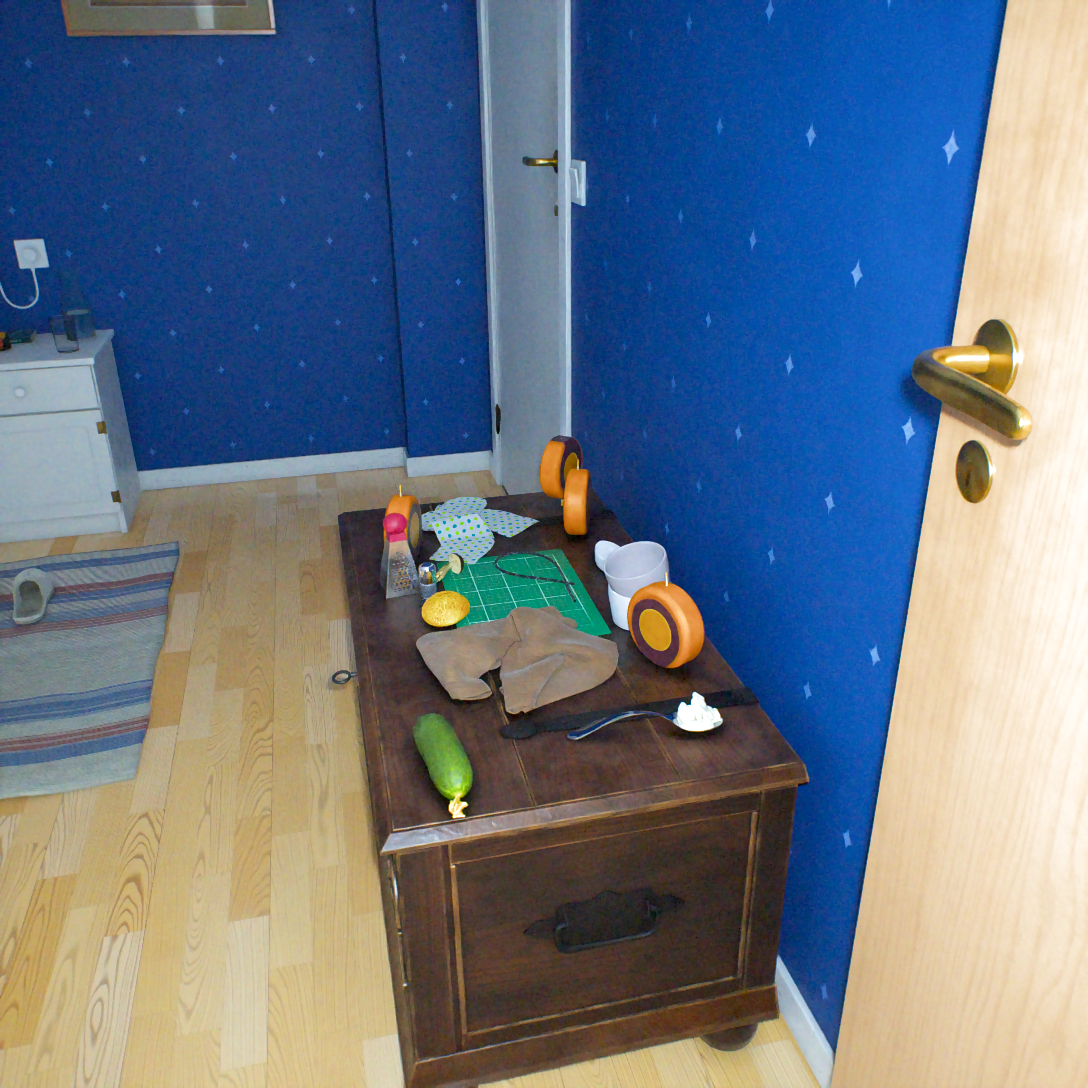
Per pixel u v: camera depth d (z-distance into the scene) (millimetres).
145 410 3291
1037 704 597
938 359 596
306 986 1511
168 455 3369
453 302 3257
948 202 894
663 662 1370
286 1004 1482
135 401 3272
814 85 1097
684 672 1371
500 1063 1270
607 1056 1394
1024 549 599
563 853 1166
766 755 1200
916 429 980
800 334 1192
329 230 3191
